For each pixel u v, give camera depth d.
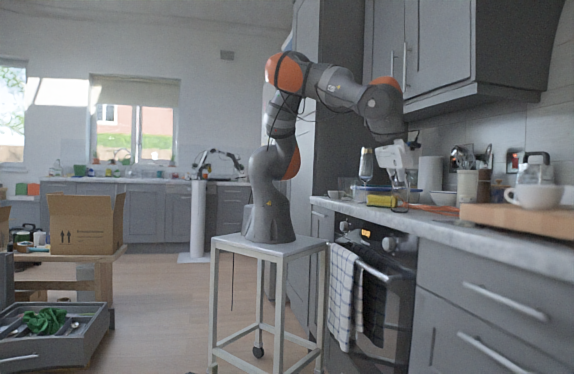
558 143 1.053
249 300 2.585
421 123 1.801
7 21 3.920
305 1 2.068
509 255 0.598
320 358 1.521
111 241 2.125
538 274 0.556
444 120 1.621
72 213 2.058
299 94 1.192
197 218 3.717
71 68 4.099
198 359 1.741
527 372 0.556
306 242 1.443
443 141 1.626
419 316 0.888
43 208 3.590
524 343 0.579
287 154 1.392
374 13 1.705
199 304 2.477
